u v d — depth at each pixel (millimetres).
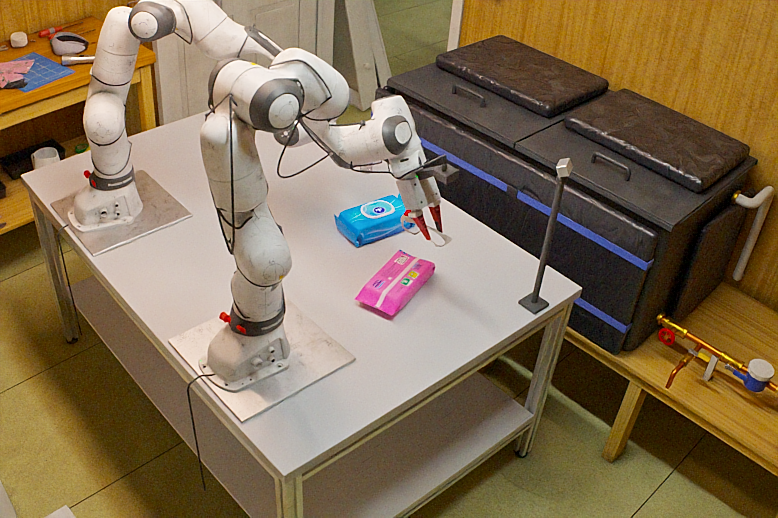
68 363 2787
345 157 1826
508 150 2420
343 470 2249
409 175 1905
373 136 1776
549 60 2762
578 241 2307
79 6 3163
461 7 3099
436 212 1990
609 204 2227
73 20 3176
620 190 2195
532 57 2770
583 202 2235
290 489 1683
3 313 2960
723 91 2466
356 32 4124
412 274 2098
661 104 2563
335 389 1821
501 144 2430
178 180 2460
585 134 2409
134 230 2223
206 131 1471
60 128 3394
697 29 2440
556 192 1886
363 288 2051
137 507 2339
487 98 2585
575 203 2257
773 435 2167
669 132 2401
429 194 1930
